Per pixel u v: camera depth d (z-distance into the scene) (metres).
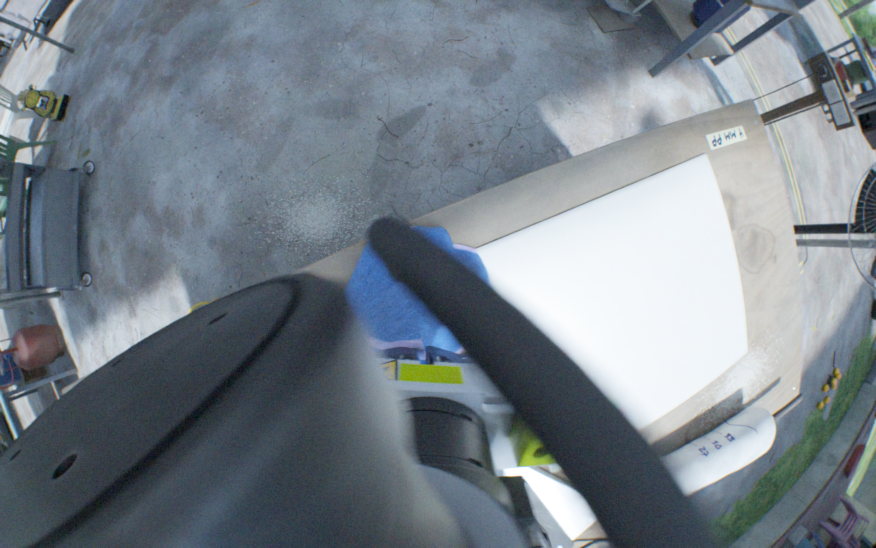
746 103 0.333
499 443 0.139
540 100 1.128
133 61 1.258
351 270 0.396
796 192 1.001
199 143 1.239
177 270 1.276
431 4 1.134
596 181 0.368
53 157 1.355
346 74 1.177
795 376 0.343
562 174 0.371
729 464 0.278
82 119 1.312
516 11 1.108
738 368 0.359
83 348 1.383
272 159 1.216
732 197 0.349
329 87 1.184
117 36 1.267
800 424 1.043
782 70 0.946
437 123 1.163
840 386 0.967
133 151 1.274
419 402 0.127
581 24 1.088
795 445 1.049
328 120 1.192
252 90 1.208
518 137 1.144
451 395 0.130
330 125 1.192
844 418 0.926
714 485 1.130
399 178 1.184
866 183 0.226
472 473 0.091
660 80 1.072
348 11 1.160
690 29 0.868
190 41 1.222
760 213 0.343
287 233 1.225
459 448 0.104
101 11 1.280
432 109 1.161
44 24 1.391
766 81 0.982
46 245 0.979
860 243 0.458
